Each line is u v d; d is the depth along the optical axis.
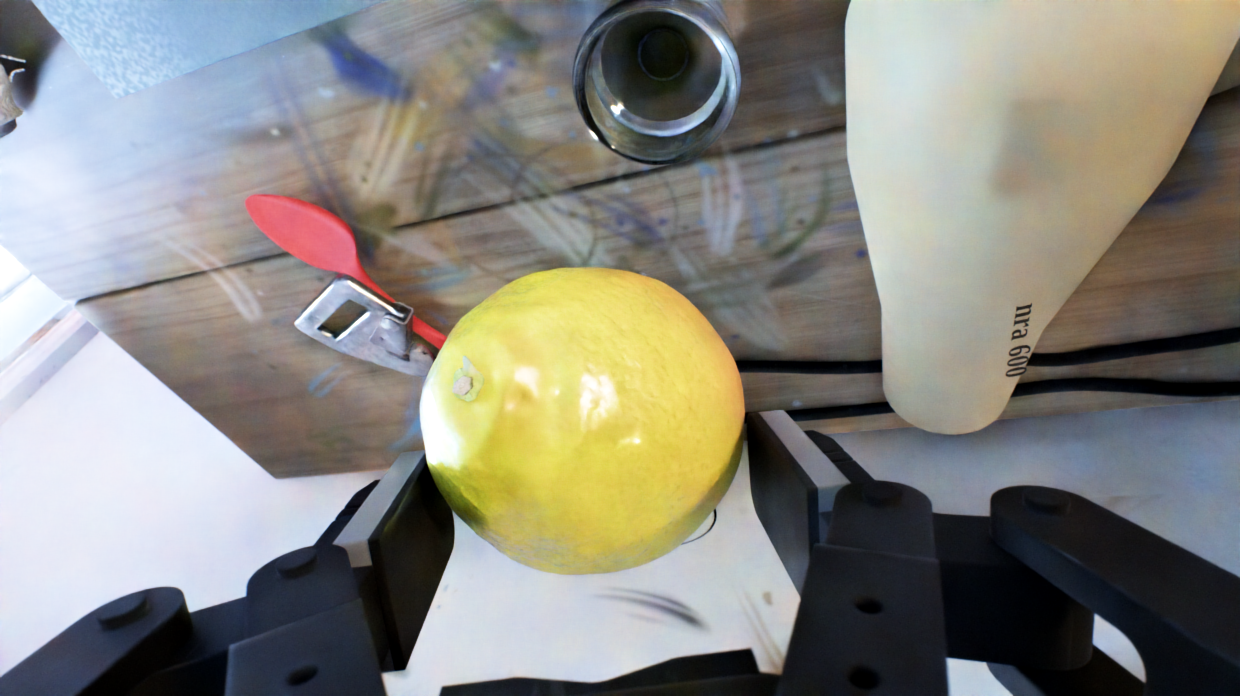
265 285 0.316
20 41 0.240
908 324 0.212
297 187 0.270
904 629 0.053
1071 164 0.136
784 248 0.258
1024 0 0.120
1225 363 0.270
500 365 0.094
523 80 0.224
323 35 0.222
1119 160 0.136
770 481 0.114
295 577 0.080
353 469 0.433
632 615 0.328
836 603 0.057
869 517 0.080
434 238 0.280
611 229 0.264
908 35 0.136
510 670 0.328
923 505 0.082
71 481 0.597
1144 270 0.244
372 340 0.310
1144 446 0.308
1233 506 0.277
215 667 0.075
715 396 0.110
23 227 0.310
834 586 0.060
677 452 0.102
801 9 0.196
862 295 0.271
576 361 0.095
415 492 0.108
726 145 0.231
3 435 0.713
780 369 0.300
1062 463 0.315
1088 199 0.144
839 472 0.095
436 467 0.103
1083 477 0.307
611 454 0.096
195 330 0.349
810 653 0.052
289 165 0.263
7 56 0.232
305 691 0.053
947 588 0.079
